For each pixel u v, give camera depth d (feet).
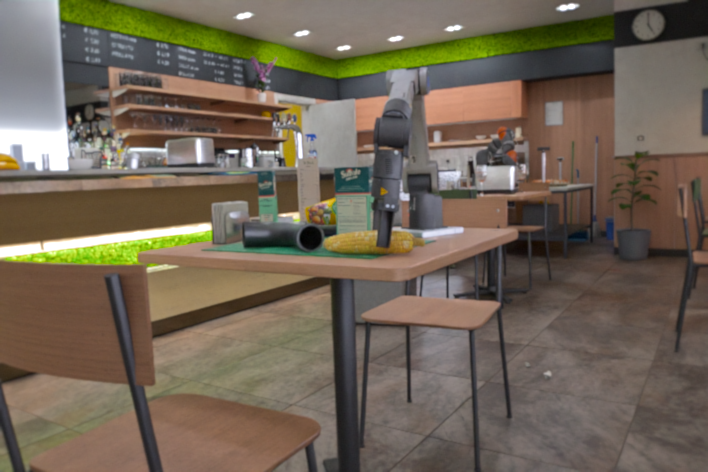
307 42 26.161
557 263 18.303
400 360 9.271
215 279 12.840
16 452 2.997
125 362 2.283
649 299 12.816
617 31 18.955
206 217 12.725
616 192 18.183
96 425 7.104
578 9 22.081
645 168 18.931
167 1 19.374
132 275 2.253
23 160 14.960
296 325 11.740
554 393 7.628
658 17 18.191
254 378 8.663
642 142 18.918
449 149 28.586
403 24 23.612
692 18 17.739
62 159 16.326
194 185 12.097
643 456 5.831
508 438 6.386
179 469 2.987
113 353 2.312
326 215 4.969
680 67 18.082
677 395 7.356
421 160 4.740
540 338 10.177
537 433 6.476
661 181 18.710
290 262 3.541
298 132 16.975
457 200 6.977
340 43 26.601
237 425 3.516
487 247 4.323
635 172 18.271
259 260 3.675
